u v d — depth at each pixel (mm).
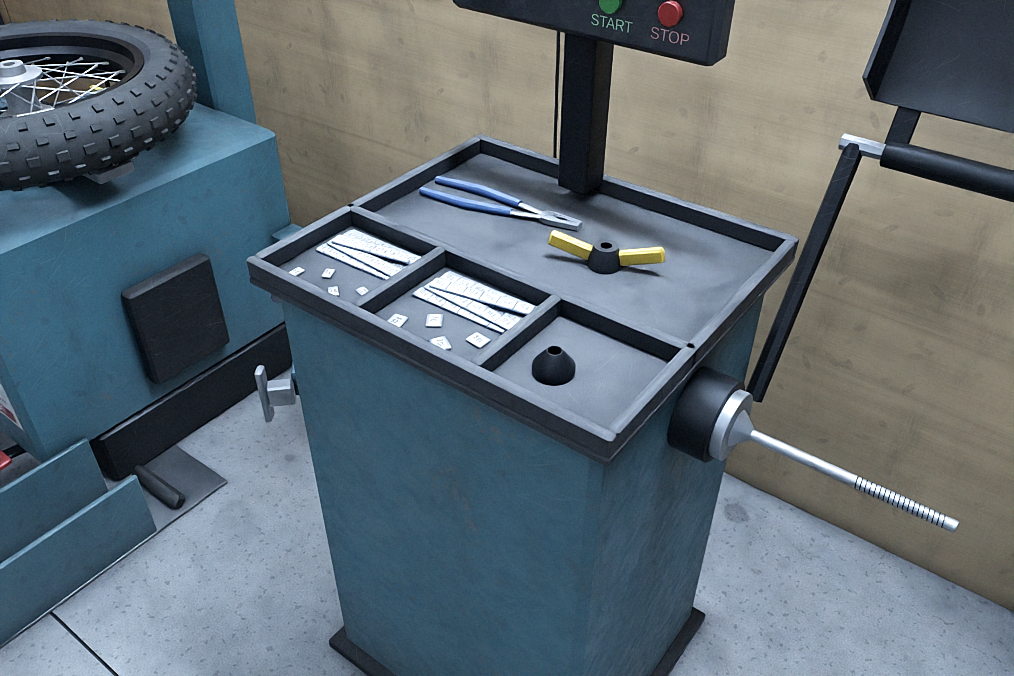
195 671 1551
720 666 1564
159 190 1717
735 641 1605
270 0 2098
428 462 1079
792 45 1379
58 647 1588
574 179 1217
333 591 1689
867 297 1518
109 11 2565
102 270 1680
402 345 950
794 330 1645
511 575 1092
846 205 1457
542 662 1157
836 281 1539
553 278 1084
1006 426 1479
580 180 1212
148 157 1788
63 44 1832
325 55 2075
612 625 1163
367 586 1394
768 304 1652
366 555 1335
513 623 1152
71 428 1759
